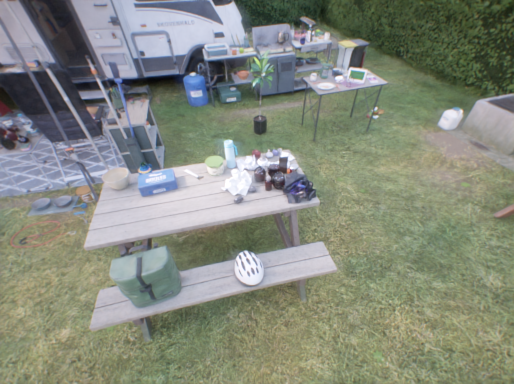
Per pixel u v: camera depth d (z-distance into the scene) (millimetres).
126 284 1449
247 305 2104
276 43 4687
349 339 1913
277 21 8150
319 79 3629
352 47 4729
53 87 2733
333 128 4030
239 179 2046
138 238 1733
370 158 3445
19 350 2001
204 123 4361
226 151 2096
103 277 2364
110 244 1716
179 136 4080
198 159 3605
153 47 4594
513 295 2127
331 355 1839
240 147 3790
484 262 2302
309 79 3651
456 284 2168
